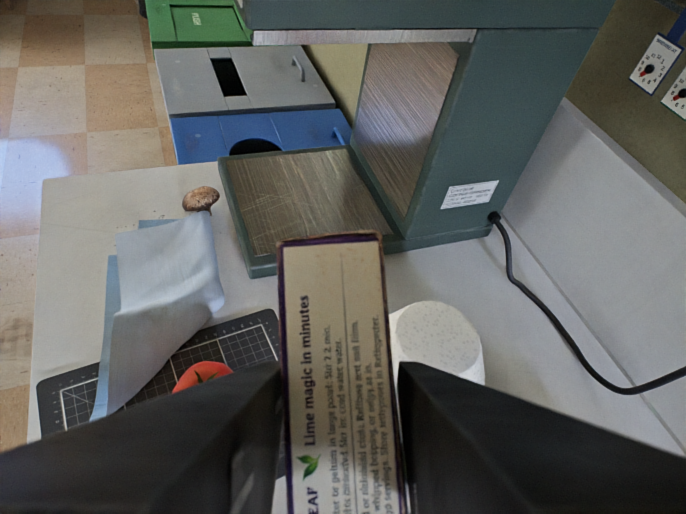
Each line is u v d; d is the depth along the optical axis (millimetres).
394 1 353
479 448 53
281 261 114
